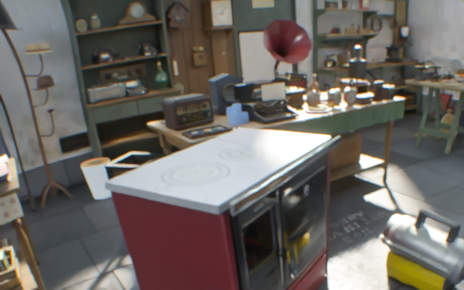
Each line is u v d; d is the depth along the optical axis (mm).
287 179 1473
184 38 3905
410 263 2146
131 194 1387
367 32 5184
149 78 3894
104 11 3309
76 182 3888
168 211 1358
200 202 1243
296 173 1530
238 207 1221
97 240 2829
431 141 4807
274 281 1672
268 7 4355
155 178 1449
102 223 3075
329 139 1886
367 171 3930
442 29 5412
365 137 5067
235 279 1398
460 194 3342
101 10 3288
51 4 3064
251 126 2532
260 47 4507
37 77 3218
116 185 1411
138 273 1657
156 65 3881
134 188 1370
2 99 2938
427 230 2066
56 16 3112
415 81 4187
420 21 5641
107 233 2921
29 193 3408
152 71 3882
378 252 2552
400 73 5947
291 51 2853
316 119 2738
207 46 4096
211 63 4206
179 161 1623
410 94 6320
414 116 6071
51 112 3135
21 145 3378
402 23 5687
